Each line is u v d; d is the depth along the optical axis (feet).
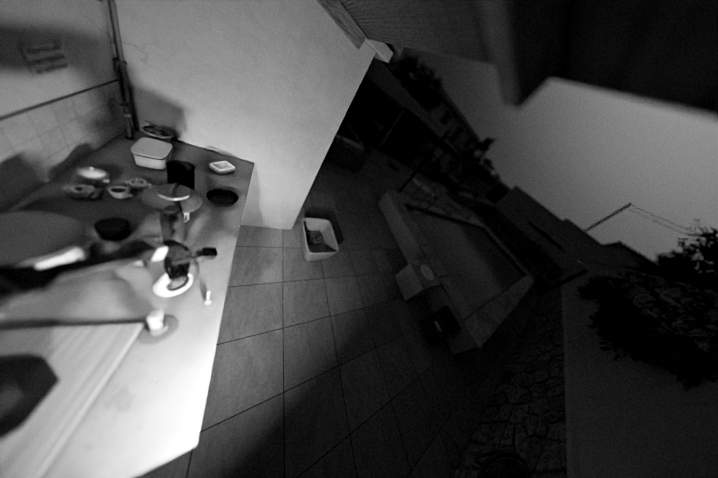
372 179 17.070
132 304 1.884
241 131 4.132
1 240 1.387
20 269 0.987
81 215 2.106
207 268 2.532
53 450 1.181
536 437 4.418
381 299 7.537
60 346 1.456
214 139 4.026
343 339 5.492
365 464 3.829
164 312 1.988
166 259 1.956
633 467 2.961
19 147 1.784
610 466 3.142
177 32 2.767
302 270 6.326
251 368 3.871
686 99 0.686
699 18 0.511
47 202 2.004
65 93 2.120
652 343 4.690
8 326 1.396
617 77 0.812
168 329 1.913
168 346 1.838
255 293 4.950
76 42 2.102
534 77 0.965
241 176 4.145
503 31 0.752
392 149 35.999
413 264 8.268
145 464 1.353
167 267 1.913
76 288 1.730
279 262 6.018
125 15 2.474
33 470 1.107
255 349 4.133
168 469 2.569
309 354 4.699
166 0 2.523
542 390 5.908
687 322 4.060
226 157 4.272
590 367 5.910
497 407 6.303
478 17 1.150
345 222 9.849
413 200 15.199
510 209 47.079
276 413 3.618
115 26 2.452
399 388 5.409
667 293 7.951
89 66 2.324
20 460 1.104
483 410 6.545
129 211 2.426
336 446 3.777
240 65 3.335
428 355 6.898
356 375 4.993
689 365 3.734
